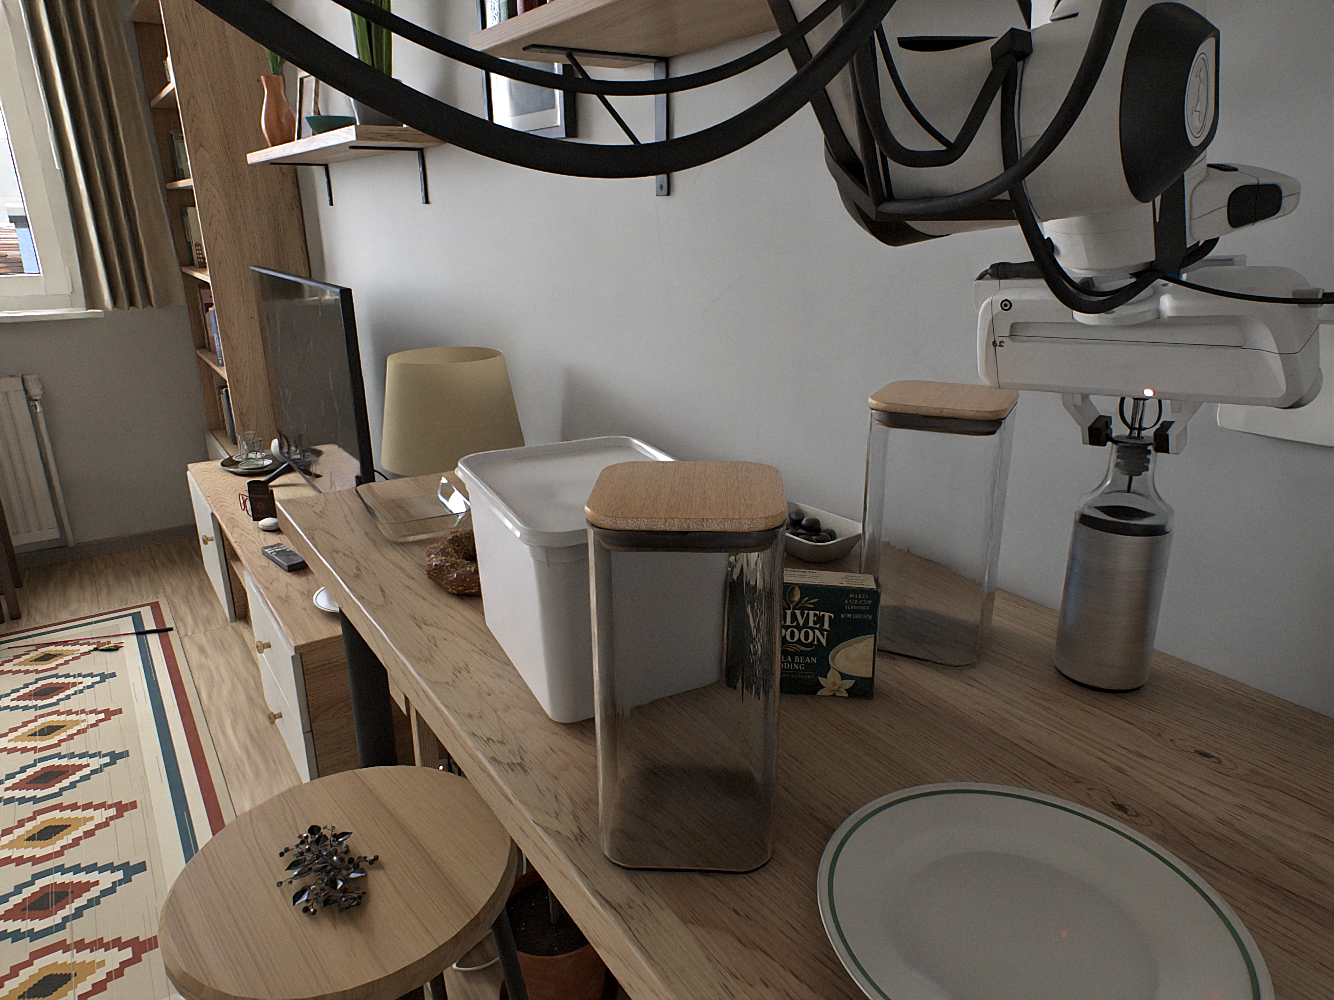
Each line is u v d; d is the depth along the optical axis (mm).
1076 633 663
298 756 1822
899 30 832
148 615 2935
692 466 505
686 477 484
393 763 1214
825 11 218
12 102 3058
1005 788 524
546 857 521
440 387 1421
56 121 3004
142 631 2803
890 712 640
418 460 1443
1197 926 430
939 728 621
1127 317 556
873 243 903
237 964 771
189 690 2473
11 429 3148
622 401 1384
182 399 3504
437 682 688
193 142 2655
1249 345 528
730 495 453
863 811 505
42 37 2900
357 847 907
